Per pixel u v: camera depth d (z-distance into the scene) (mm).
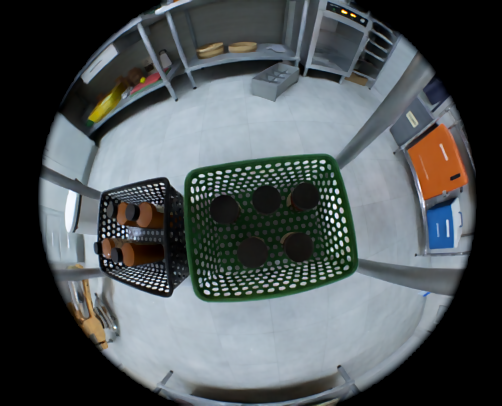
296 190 326
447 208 284
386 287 520
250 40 803
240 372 391
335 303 528
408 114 525
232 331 496
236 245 387
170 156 735
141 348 362
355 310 503
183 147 748
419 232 593
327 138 762
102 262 231
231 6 342
